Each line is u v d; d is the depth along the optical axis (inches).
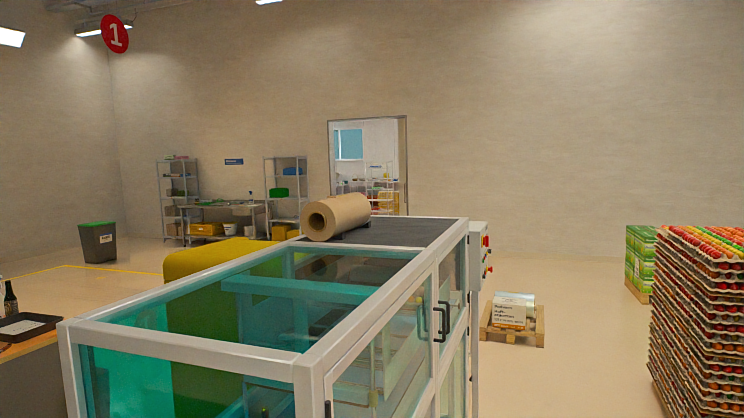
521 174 284.91
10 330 91.34
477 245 93.25
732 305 84.92
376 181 592.53
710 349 86.55
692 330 95.54
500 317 163.71
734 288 83.91
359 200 80.53
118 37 236.23
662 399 123.09
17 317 96.57
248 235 347.69
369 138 619.32
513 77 278.61
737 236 98.58
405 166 321.59
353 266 87.81
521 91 278.05
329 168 334.19
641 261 199.85
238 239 112.79
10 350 82.17
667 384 112.69
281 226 341.24
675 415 105.89
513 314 161.81
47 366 86.91
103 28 226.23
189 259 92.71
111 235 319.89
